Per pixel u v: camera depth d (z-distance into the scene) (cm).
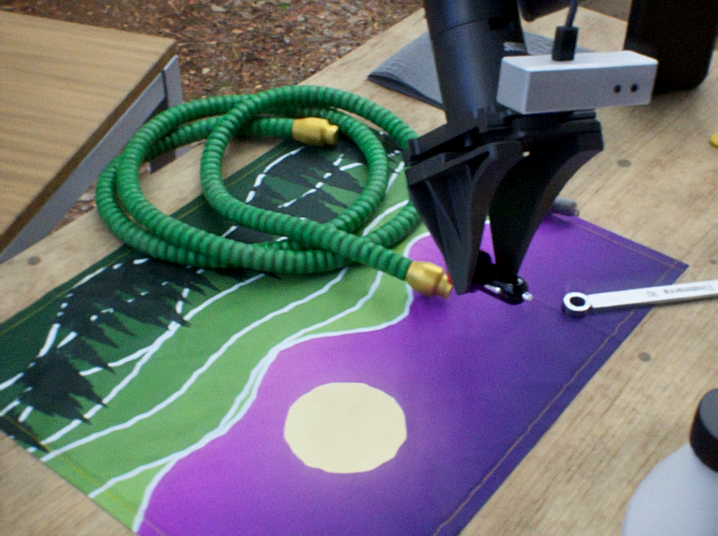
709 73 98.8
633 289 75.8
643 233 80.8
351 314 73.6
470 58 64.2
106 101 94.0
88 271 76.9
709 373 69.7
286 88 89.4
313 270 75.8
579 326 72.8
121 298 74.8
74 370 69.4
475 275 68.8
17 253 82.6
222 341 71.5
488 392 68.1
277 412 66.7
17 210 82.0
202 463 63.7
